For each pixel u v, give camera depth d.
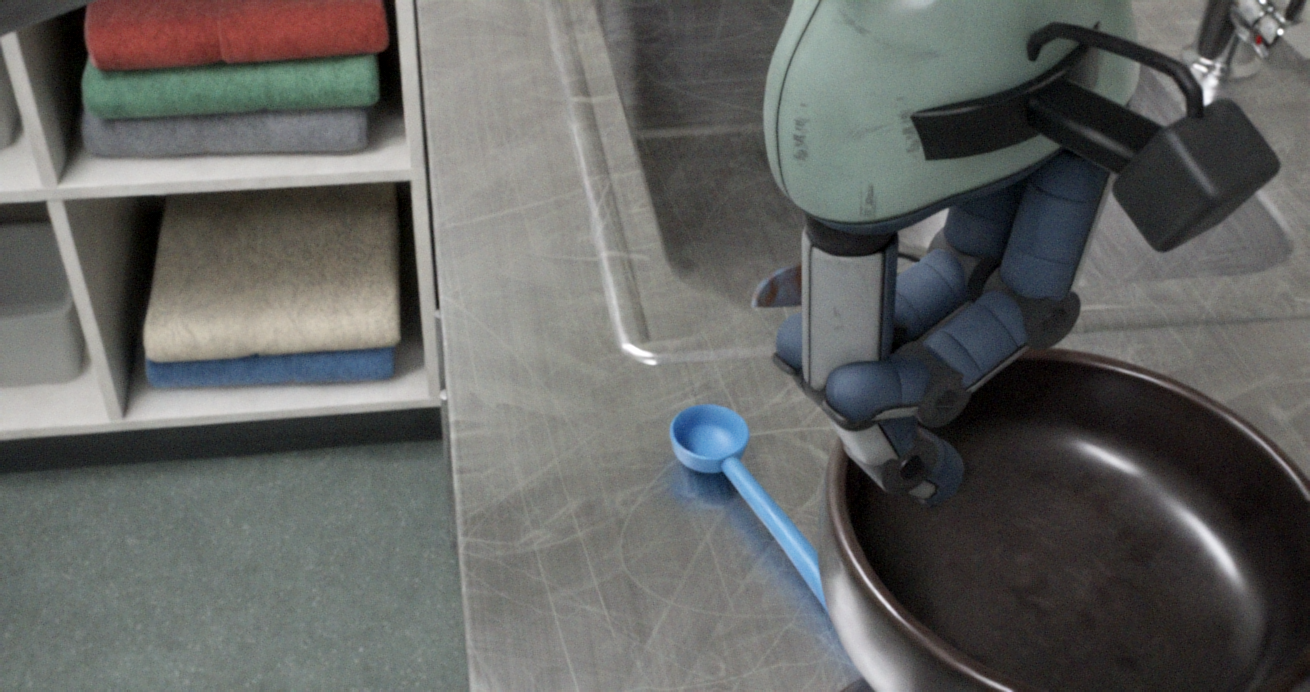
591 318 0.764
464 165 0.872
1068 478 0.484
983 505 0.479
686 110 1.214
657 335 0.751
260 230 1.941
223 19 1.534
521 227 0.825
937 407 0.352
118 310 1.839
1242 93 0.963
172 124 1.599
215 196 2.006
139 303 1.972
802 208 0.319
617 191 0.852
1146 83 0.994
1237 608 0.441
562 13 1.018
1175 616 0.446
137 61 1.532
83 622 1.723
